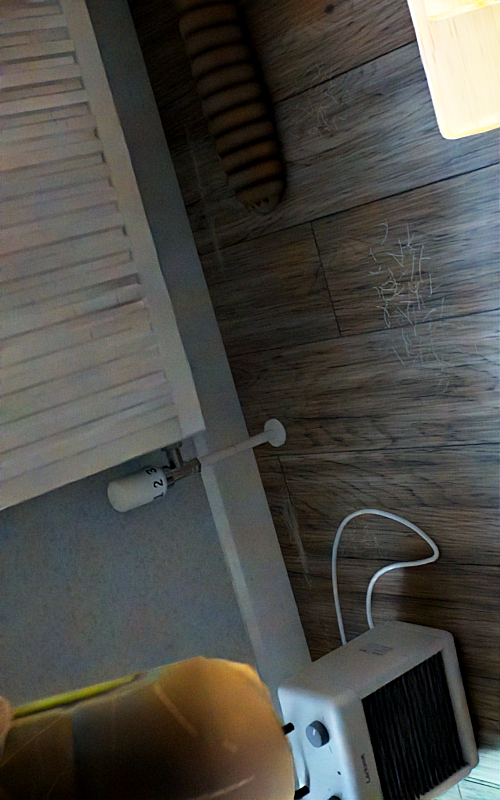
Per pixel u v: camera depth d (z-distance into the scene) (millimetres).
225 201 1721
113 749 70
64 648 1649
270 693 1840
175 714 71
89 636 1673
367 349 1575
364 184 1492
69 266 1545
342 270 1569
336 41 1459
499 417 1427
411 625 1634
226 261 1760
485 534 1503
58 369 1521
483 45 384
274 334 1721
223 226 1742
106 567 1697
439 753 1571
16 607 1611
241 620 1829
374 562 1692
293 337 1689
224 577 1816
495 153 1320
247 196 1569
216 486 1803
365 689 1486
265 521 1851
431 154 1392
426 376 1504
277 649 1848
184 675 74
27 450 1494
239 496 1825
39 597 1632
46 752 70
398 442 1580
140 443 1593
